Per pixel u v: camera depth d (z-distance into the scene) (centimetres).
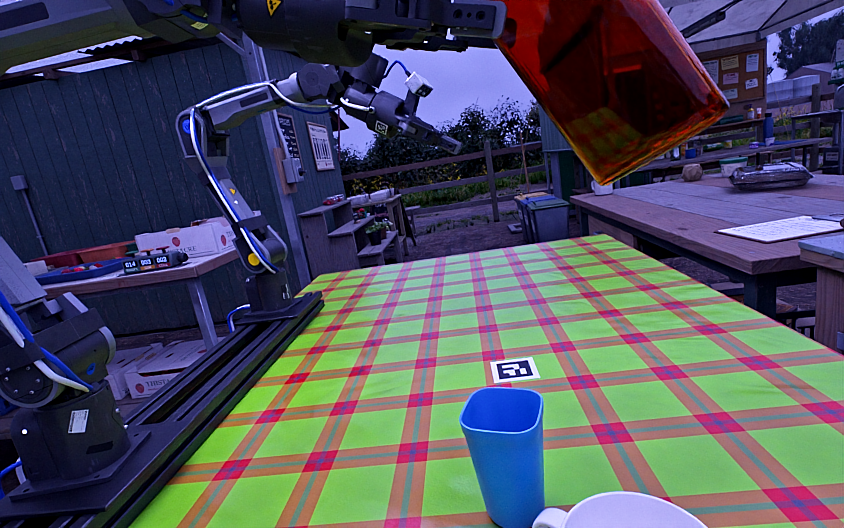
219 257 168.2
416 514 38.9
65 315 46.6
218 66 326.0
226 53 323.5
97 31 37.1
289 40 36.1
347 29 33.7
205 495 46.0
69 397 43.0
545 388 55.3
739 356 55.2
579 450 43.4
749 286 88.3
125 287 156.3
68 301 46.3
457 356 68.3
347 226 389.0
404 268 133.0
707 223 115.9
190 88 331.5
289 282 362.1
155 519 43.7
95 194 357.5
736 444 40.7
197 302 159.7
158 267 157.0
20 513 40.8
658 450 41.6
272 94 81.0
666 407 47.7
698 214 128.8
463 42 35.8
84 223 364.3
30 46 36.9
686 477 37.9
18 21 35.5
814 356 52.5
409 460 46.1
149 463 45.5
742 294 187.1
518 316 80.3
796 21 517.3
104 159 349.9
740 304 69.8
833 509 32.8
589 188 490.3
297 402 62.4
